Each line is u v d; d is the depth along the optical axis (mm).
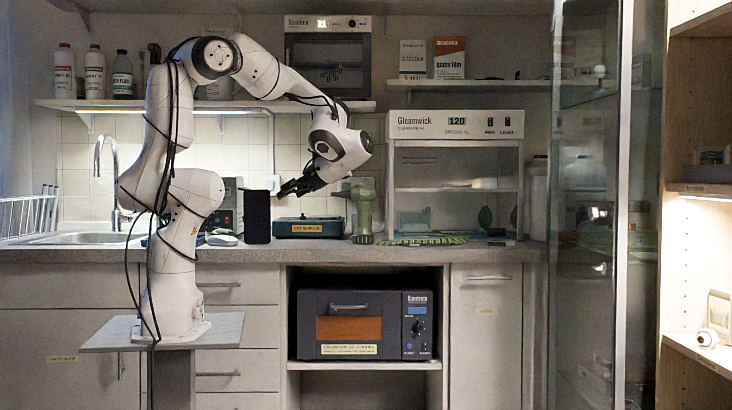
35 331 2114
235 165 2665
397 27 2654
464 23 2656
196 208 1637
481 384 2137
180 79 1638
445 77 2576
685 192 1348
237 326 1713
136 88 2655
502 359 2134
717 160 1389
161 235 1636
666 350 1448
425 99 2668
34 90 2651
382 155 2669
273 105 2395
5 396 2122
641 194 2328
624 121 1472
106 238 2541
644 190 2304
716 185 1234
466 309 2125
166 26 2644
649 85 1667
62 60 2436
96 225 2657
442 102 2670
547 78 2669
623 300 1491
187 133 1651
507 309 2126
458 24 2656
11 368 2118
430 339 2158
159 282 1635
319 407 2685
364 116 2661
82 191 2663
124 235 2542
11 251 2061
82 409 2127
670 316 1445
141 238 2345
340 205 2677
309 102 1943
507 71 2666
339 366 2162
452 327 2127
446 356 2151
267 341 2123
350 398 2685
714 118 1425
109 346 1522
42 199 2614
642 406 2145
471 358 2132
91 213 2668
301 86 1894
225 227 2347
